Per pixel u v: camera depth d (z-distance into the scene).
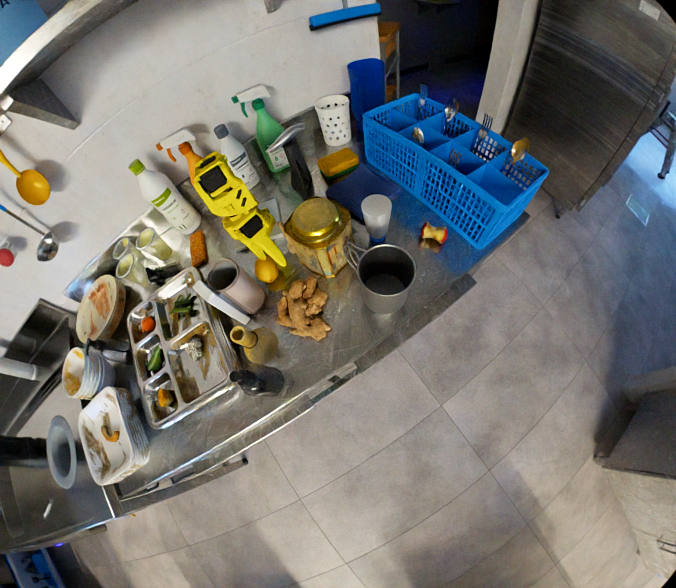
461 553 0.819
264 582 0.892
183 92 0.465
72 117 0.322
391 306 0.453
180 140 0.492
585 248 1.289
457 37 2.243
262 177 0.729
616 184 1.419
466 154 0.475
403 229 0.566
